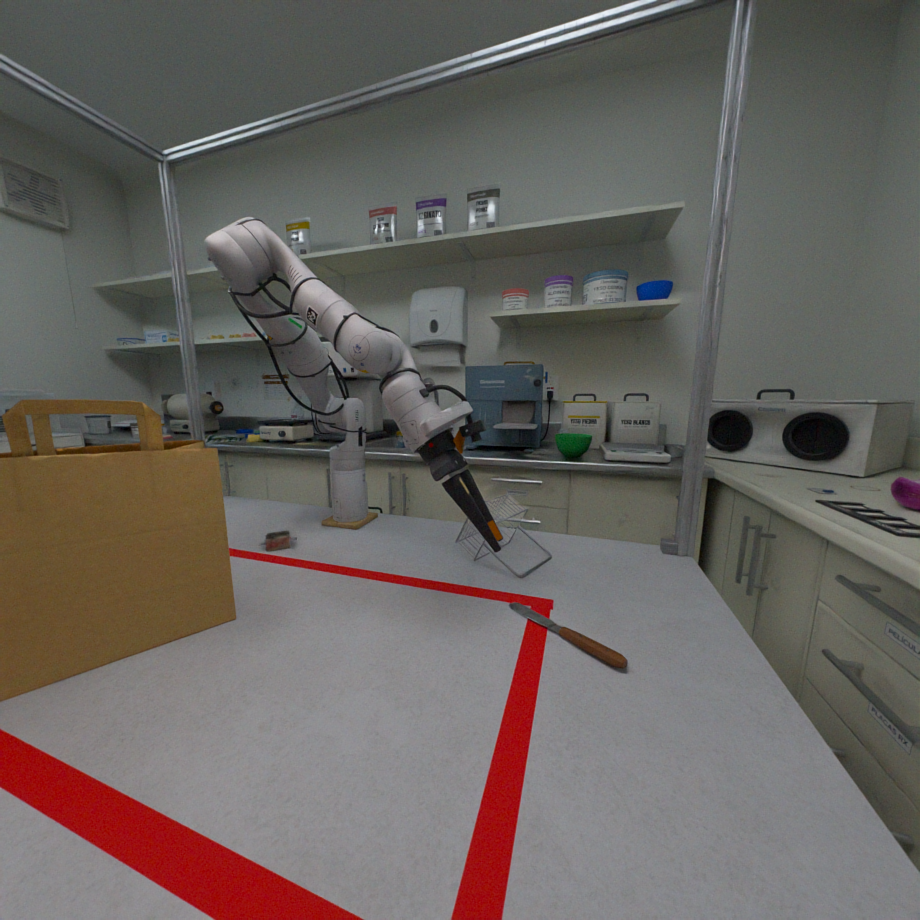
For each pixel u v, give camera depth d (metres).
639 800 0.313
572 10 1.309
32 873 0.265
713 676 0.452
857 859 0.273
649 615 0.579
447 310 1.707
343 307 0.569
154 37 1.406
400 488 1.416
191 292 2.271
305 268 0.603
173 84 1.617
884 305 1.218
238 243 0.596
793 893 0.254
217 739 0.369
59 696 0.422
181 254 1.143
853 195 1.317
